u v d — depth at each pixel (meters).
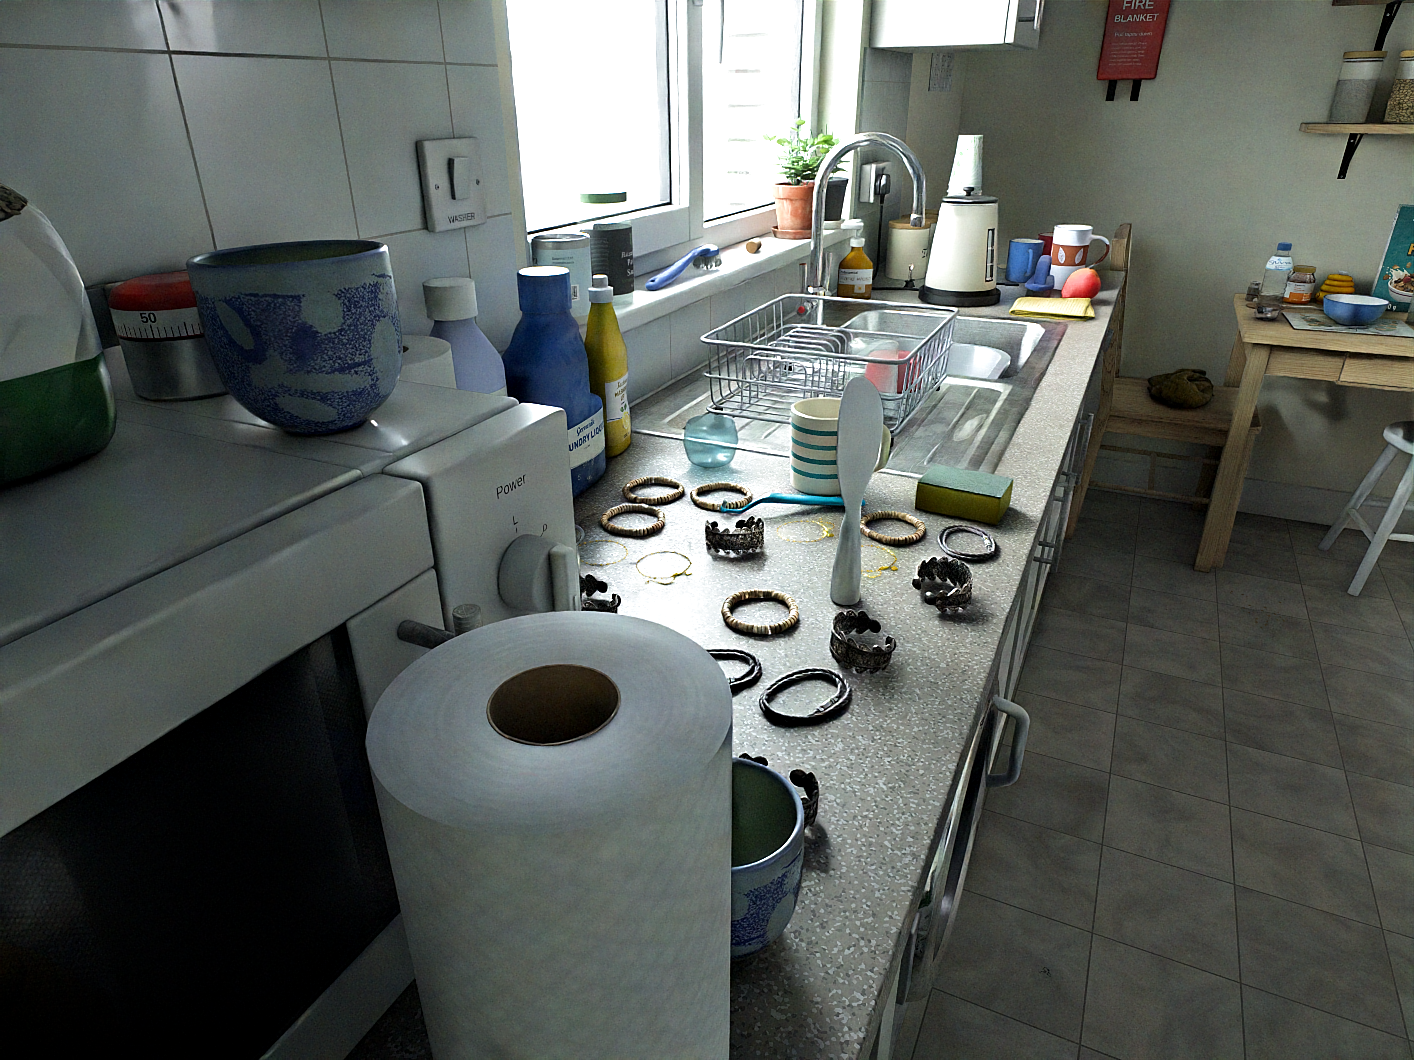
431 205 0.896
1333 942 1.543
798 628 0.783
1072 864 1.704
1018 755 1.331
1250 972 1.492
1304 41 2.578
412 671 0.327
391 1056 0.435
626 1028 0.299
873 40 2.042
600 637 0.347
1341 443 2.935
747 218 1.848
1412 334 2.354
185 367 0.483
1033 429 1.245
